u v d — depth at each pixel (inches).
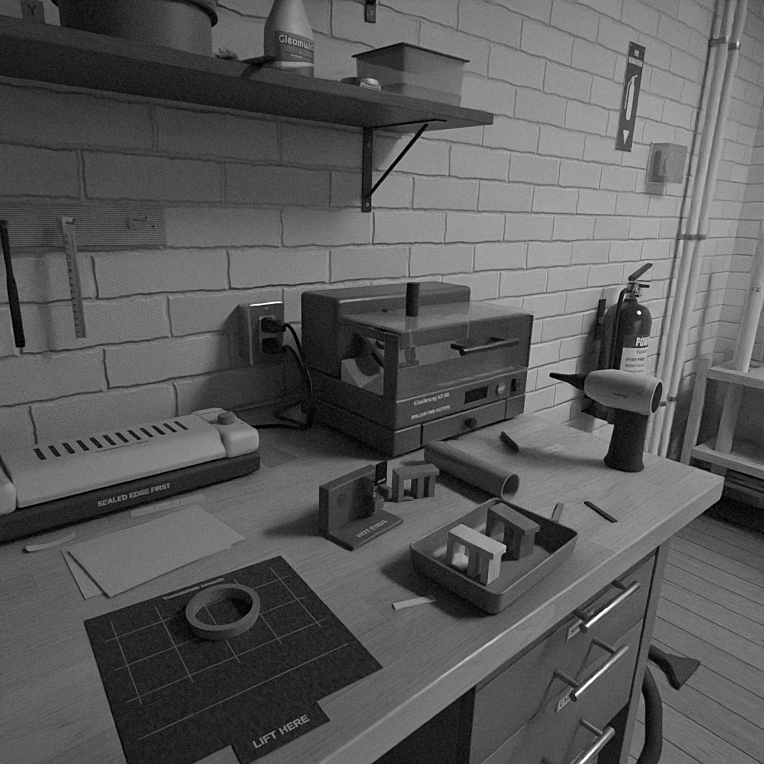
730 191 96.32
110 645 20.33
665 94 75.39
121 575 24.00
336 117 41.05
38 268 33.68
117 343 37.55
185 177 37.94
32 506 26.24
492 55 53.51
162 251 38.07
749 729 60.29
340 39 42.98
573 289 71.75
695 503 32.64
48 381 35.41
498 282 61.78
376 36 44.94
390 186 49.24
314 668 19.60
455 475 33.45
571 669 31.74
